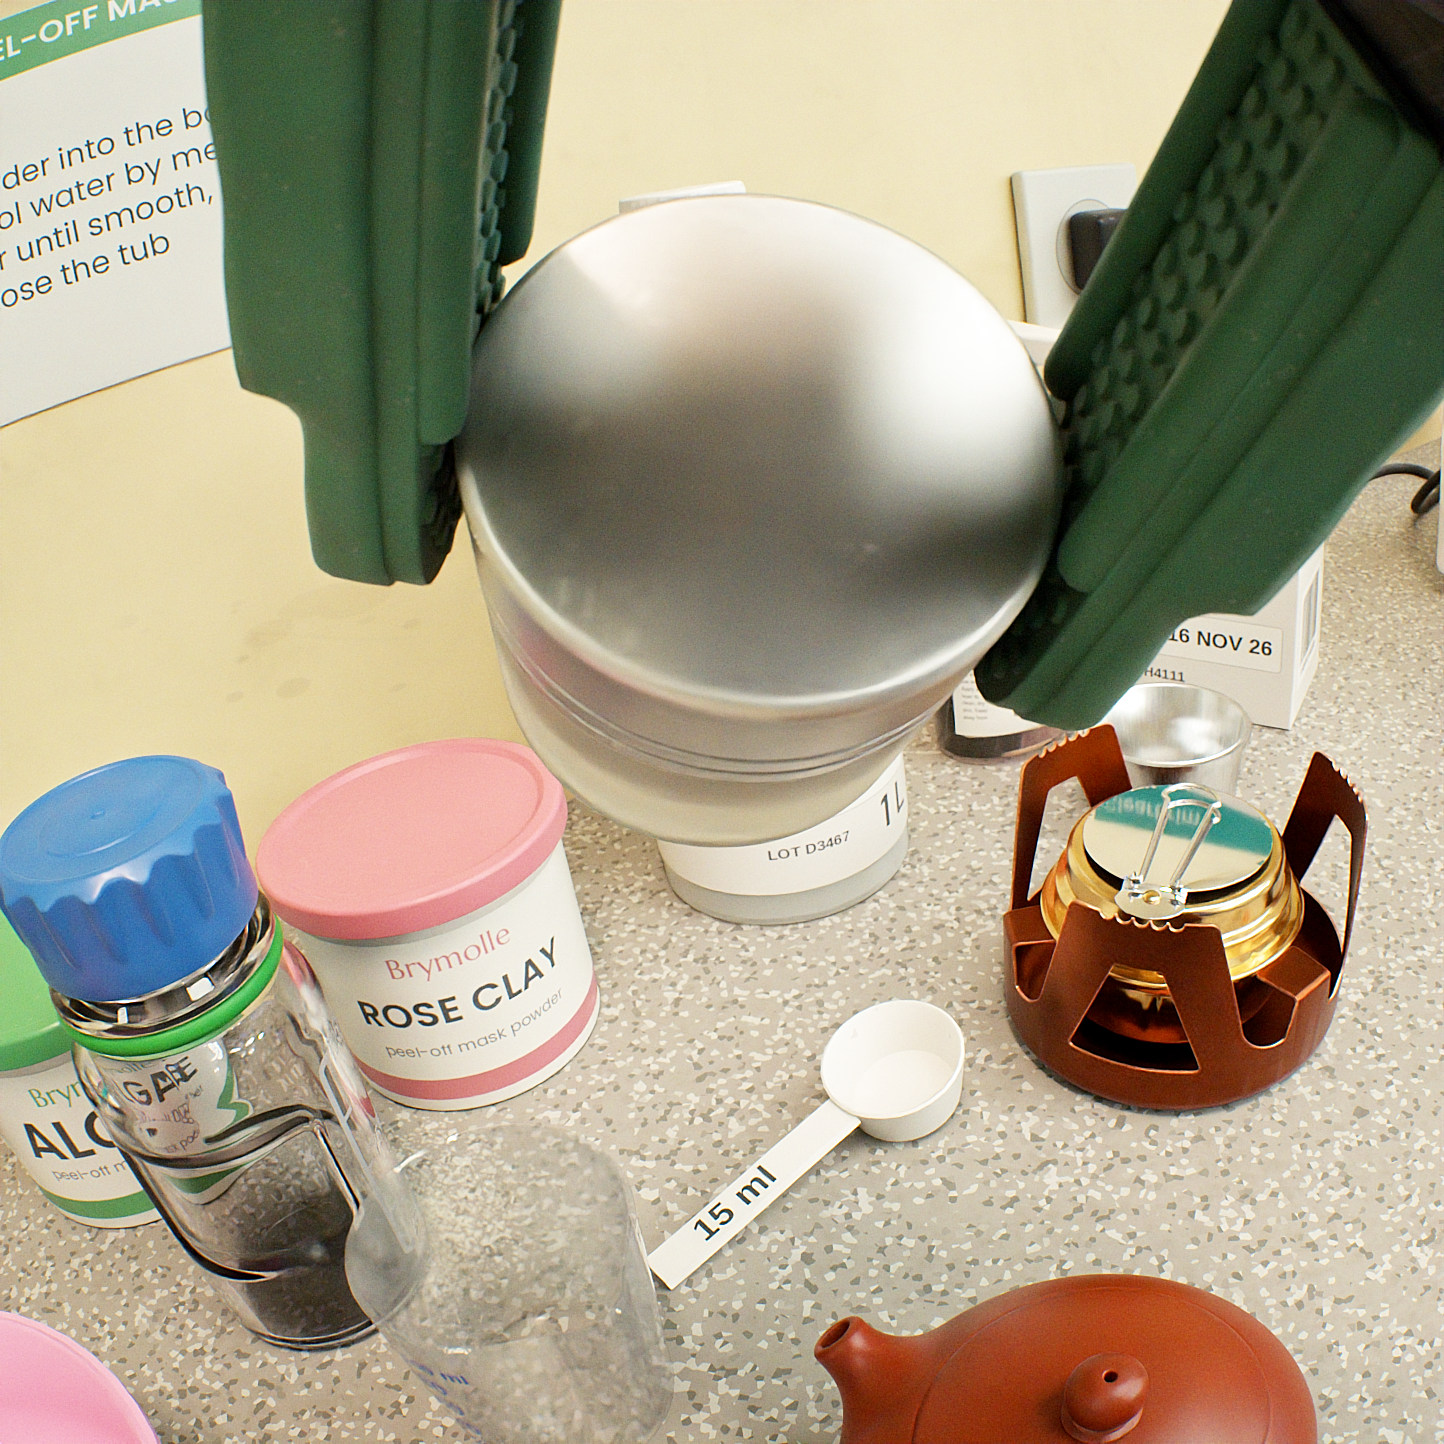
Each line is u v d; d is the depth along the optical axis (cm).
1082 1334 16.8
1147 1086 27.7
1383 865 35.1
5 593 35.8
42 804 21.9
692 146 42.9
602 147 41.2
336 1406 23.5
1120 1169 27.0
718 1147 30.1
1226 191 7.5
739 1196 27.4
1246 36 6.8
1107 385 9.3
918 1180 28.0
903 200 48.3
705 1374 23.7
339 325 7.4
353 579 10.1
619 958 38.1
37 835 20.8
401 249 6.9
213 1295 26.8
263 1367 24.6
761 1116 30.9
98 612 37.8
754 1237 27.2
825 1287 25.5
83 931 19.3
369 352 7.7
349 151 6.2
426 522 9.4
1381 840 36.3
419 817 32.8
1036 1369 16.3
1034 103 49.8
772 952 37.2
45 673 37.4
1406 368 6.4
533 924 31.6
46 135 31.0
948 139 48.3
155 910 19.7
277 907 30.0
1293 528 7.9
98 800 21.7
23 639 36.6
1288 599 41.2
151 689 39.6
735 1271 26.3
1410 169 5.2
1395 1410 18.0
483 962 30.7
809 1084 31.7
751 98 43.3
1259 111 6.9
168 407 36.8
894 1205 27.4
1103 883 28.9
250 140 6.1
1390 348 6.3
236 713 41.6
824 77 44.4
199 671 40.4
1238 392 7.1
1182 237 8.1
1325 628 50.7
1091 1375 14.7
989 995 33.7
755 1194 27.3
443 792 33.9
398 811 33.3
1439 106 5.0
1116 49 51.1
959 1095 29.4
